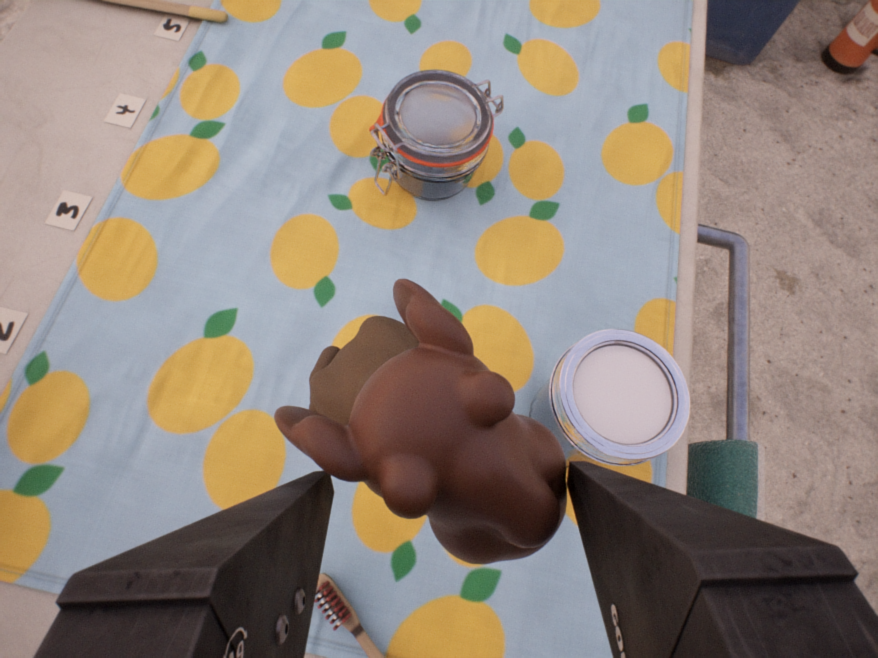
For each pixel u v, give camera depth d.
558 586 0.339
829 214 1.478
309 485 0.158
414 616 0.326
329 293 0.396
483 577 0.337
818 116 1.607
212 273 0.394
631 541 0.121
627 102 0.490
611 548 0.136
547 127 0.471
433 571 0.336
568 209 0.442
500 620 0.329
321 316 0.389
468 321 0.398
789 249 1.424
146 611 0.089
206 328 0.378
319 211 0.420
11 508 0.327
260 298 0.390
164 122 0.437
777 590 0.087
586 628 0.332
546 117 0.475
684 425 0.290
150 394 0.359
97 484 0.336
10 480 0.333
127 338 0.371
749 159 1.523
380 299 0.398
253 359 0.373
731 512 0.113
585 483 0.160
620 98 0.491
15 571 0.315
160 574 0.092
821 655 0.079
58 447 0.342
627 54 0.512
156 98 0.446
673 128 0.484
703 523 0.107
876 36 1.551
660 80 0.503
